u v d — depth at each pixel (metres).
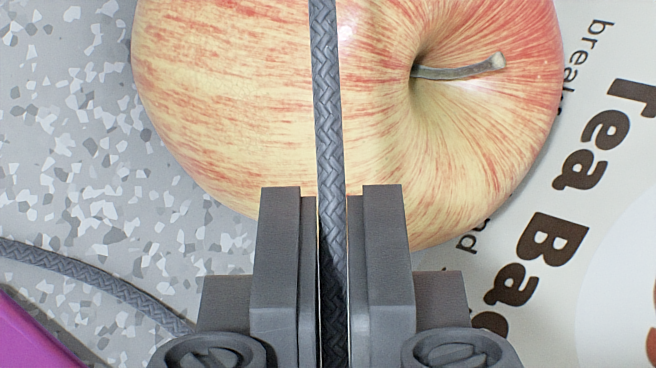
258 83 0.288
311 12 0.212
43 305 0.331
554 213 0.343
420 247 0.310
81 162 0.330
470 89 0.309
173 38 0.302
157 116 0.316
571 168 0.347
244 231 0.359
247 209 0.313
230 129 0.296
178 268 0.350
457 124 0.306
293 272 0.187
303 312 0.181
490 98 0.308
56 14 0.319
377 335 0.179
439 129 0.303
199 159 0.310
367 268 0.187
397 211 0.203
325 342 0.214
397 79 0.288
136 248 0.342
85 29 0.324
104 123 0.331
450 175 0.300
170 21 0.303
